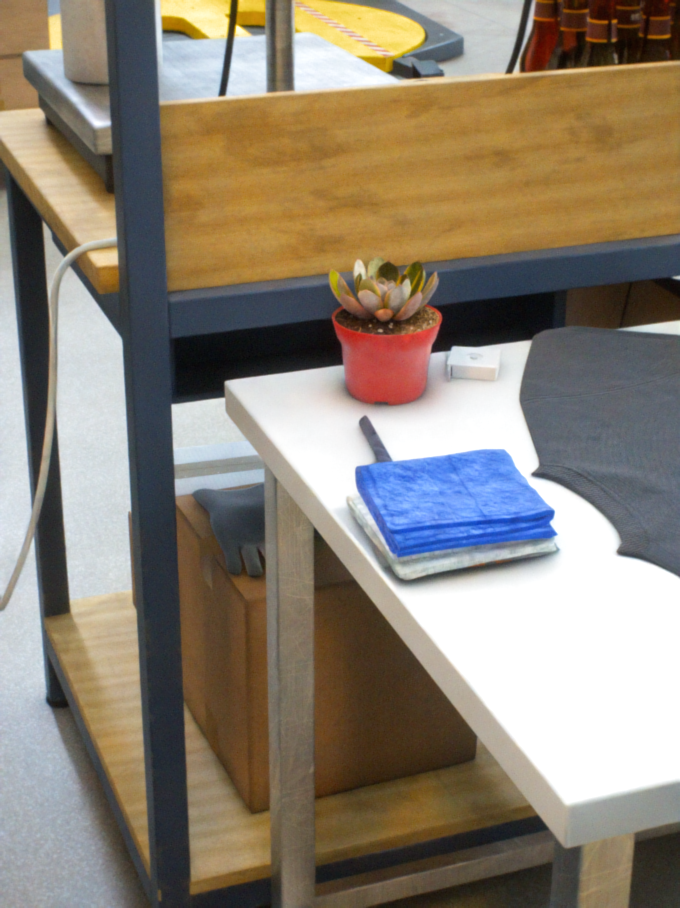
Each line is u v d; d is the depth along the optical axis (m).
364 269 1.653
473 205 1.802
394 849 2.080
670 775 1.093
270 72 1.858
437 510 1.347
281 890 1.889
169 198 1.682
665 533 1.386
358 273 1.651
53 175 2.005
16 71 5.217
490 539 1.324
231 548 2.069
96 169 1.955
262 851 2.041
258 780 2.087
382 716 2.123
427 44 6.863
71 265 2.237
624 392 1.659
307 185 1.728
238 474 2.386
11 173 2.246
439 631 1.255
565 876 1.158
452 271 1.795
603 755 1.113
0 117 2.262
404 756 2.161
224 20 7.281
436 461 1.414
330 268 1.643
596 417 1.603
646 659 1.221
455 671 1.213
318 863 2.047
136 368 1.713
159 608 1.831
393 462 1.412
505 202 1.814
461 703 1.211
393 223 1.778
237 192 1.704
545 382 1.681
